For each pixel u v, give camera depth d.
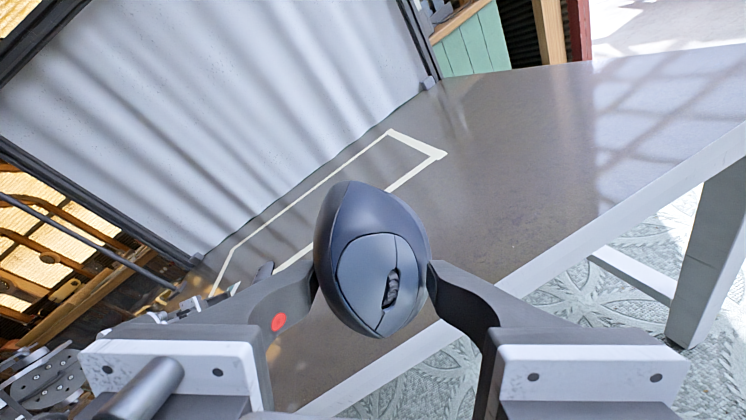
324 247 0.099
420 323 0.260
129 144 0.810
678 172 0.230
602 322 0.733
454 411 0.784
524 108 0.442
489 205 0.324
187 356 0.055
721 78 0.261
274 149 0.932
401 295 0.113
